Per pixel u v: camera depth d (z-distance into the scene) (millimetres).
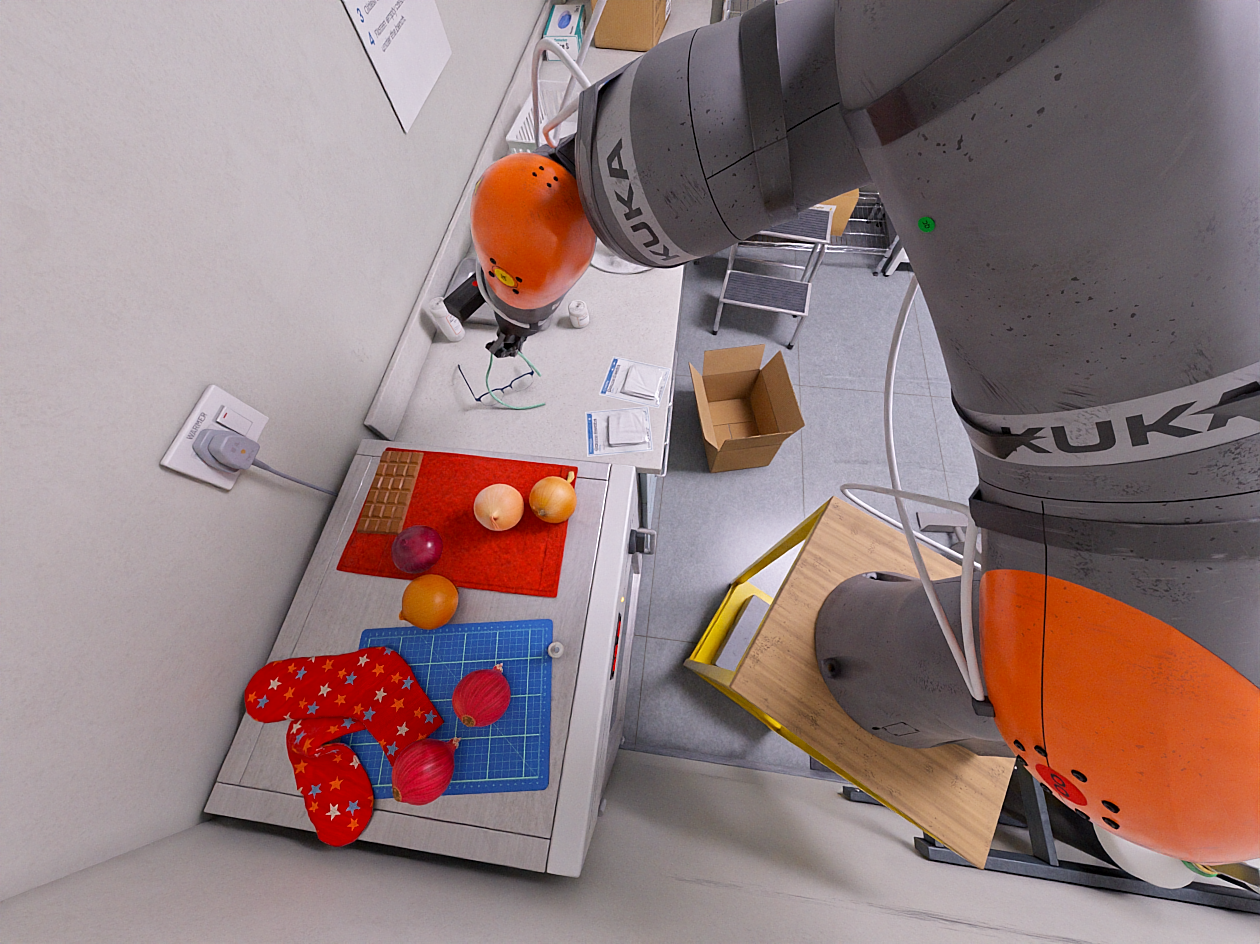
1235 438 185
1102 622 228
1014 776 942
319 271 699
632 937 482
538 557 684
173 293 503
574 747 582
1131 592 218
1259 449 184
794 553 1670
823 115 259
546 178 389
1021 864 788
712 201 281
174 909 432
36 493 410
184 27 488
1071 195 152
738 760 1376
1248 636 199
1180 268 160
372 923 449
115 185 443
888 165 179
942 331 234
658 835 755
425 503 728
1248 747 206
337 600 671
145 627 509
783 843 792
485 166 1166
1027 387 214
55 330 411
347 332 770
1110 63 129
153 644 519
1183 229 152
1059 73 133
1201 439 188
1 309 378
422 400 937
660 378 928
